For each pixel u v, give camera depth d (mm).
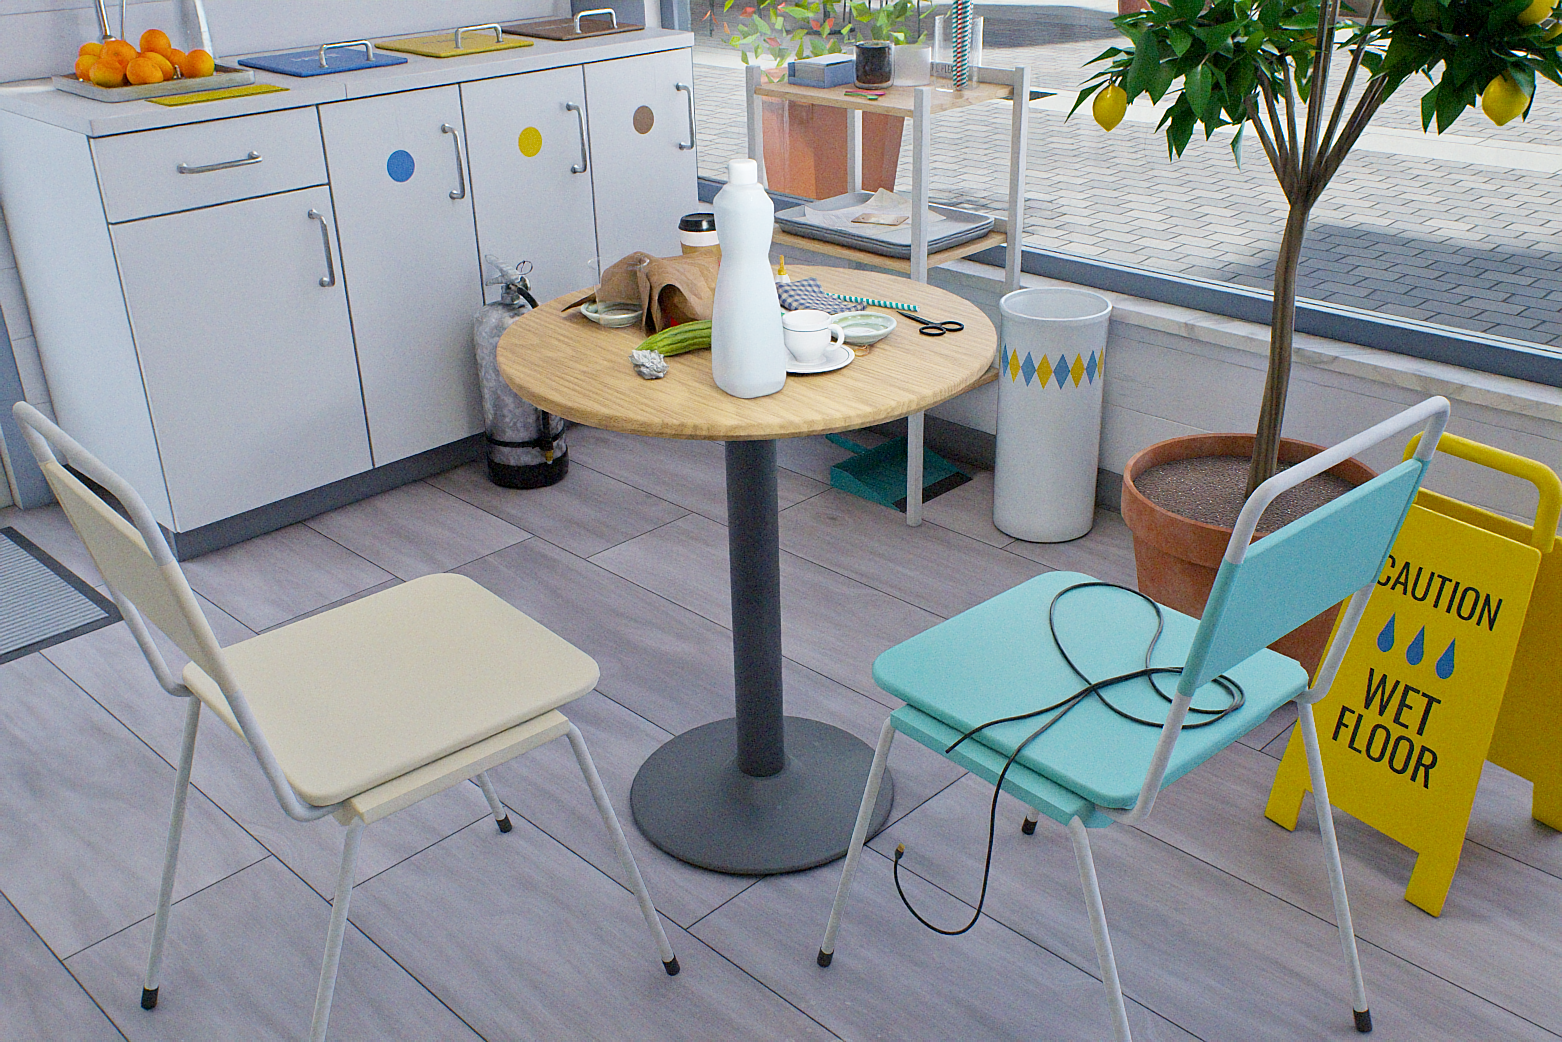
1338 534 1441
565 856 2169
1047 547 3038
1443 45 1966
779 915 2042
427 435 3336
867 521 3169
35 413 1497
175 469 2937
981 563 2980
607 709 2523
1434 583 1995
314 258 3018
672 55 3523
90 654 2736
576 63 3324
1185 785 2292
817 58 3081
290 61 3153
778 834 2168
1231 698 1655
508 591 2919
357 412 3191
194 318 2877
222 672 1421
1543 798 2166
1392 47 2006
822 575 2949
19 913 2091
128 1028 1886
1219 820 2212
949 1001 1889
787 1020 1866
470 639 1812
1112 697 1661
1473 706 1958
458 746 1619
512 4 3784
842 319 1964
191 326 2877
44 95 2870
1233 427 2934
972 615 1837
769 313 1714
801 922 2028
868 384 1786
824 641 2713
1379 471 2748
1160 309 2981
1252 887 2075
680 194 3665
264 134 2871
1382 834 2175
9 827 2270
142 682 2642
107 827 2263
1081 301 3012
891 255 2975
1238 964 1939
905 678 1707
